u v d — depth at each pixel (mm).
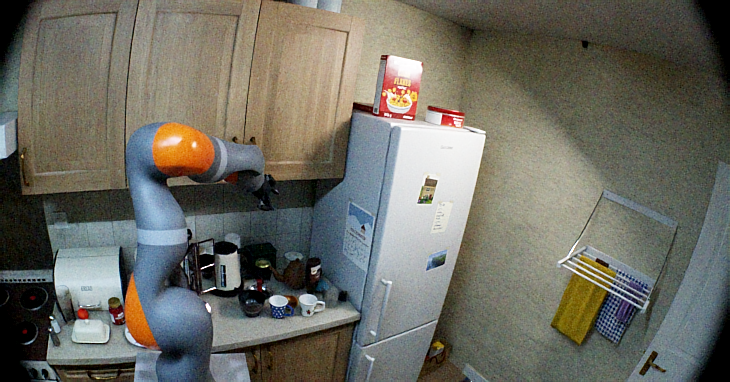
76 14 764
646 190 1342
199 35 1082
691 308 981
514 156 2049
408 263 1611
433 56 2119
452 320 2518
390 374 1884
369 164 1505
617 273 1405
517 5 1359
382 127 1420
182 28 1036
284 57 1300
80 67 850
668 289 1201
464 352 2411
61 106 846
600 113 1543
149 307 679
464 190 1672
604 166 1551
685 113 1103
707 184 1022
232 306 1455
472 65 2256
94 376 929
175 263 738
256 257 1729
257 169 1099
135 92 1014
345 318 1538
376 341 1591
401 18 1897
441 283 1826
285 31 1262
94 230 1303
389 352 1788
